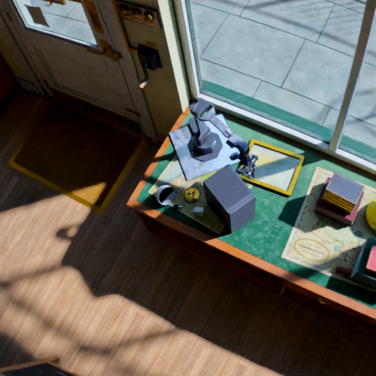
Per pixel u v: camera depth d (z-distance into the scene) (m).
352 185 2.474
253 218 2.710
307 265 2.561
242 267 3.134
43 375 2.587
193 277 3.231
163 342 3.062
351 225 2.626
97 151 3.718
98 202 3.534
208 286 3.194
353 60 1.999
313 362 2.894
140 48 2.573
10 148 3.835
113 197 3.543
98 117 3.852
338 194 2.462
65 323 3.175
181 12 2.321
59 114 3.913
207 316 3.109
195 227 2.724
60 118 3.894
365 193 2.695
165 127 3.384
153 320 3.133
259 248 2.633
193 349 3.023
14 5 2.842
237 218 2.536
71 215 3.518
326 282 2.509
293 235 2.642
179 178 2.862
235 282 3.186
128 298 3.213
